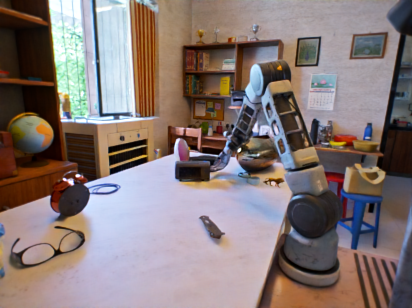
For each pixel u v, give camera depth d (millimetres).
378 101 2521
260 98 935
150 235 718
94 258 607
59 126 1395
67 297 487
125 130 1669
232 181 1227
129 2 2232
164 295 500
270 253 651
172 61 2860
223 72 2920
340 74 2610
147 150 1946
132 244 670
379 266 839
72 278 538
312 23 2625
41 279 532
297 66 2746
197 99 3306
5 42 1361
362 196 1964
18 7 1346
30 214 820
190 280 544
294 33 2711
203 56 2945
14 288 505
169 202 952
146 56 2482
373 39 2437
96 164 1499
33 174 1199
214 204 947
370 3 2400
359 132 2639
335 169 2801
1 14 1122
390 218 2614
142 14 2367
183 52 3054
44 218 796
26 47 1379
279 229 776
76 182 817
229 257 628
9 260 590
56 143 1429
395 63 2403
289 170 780
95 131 1454
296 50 2719
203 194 1044
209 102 3244
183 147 1406
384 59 2437
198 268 583
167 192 1053
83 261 595
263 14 2800
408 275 435
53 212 839
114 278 542
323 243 723
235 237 722
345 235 2243
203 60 2955
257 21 2839
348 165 2740
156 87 2705
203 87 3246
